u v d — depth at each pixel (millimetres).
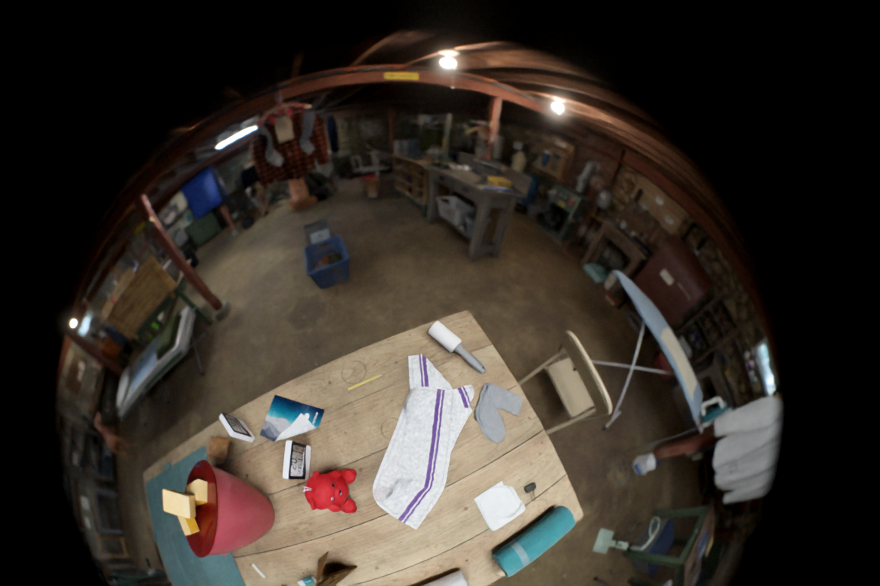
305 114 401
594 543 1094
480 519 519
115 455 1049
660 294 1227
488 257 2113
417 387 620
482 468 569
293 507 517
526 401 639
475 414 619
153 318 1112
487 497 532
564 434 1417
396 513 522
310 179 2325
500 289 1916
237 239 2648
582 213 1861
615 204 1400
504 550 443
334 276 1808
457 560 478
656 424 1426
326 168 2055
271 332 1722
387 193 2900
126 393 938
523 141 1791
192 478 340
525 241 2332
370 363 678
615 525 1125
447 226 2364
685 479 1157
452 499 540
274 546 467
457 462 575
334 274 1784
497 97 586
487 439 597
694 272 668
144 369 1071
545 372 1597
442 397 601
